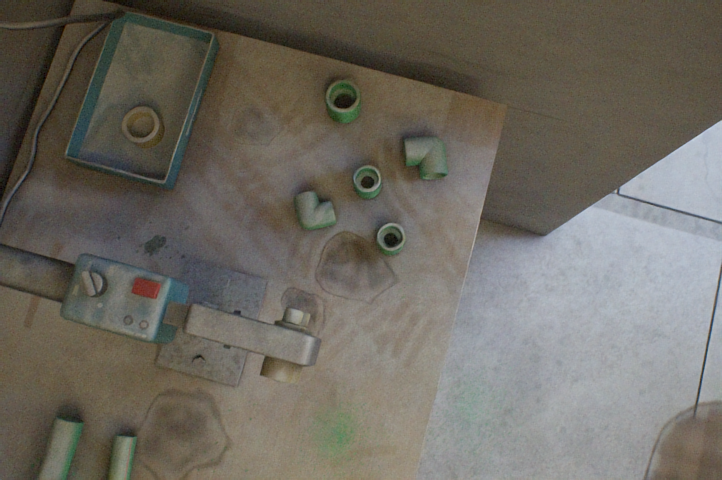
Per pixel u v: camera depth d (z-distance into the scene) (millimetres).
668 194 1669
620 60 758
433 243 830
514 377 1595
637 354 1607
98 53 863
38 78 877
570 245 1645
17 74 829
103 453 786
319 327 812
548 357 1603
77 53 854
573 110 918
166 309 665
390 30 837
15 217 828
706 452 1572
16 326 808
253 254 825
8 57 802
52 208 831
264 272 822
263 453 789
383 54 908
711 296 1631
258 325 643
